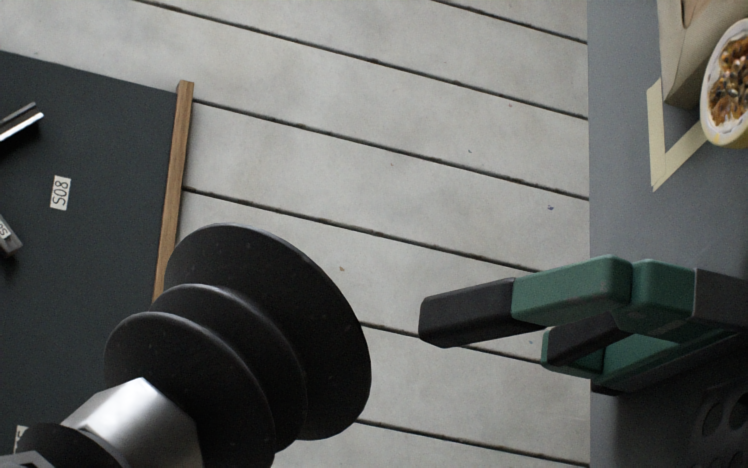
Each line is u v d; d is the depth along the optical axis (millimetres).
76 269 1928
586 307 893
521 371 2109
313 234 2082
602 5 1202
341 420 174
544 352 1012
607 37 1183
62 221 1947
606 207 1127
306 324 167
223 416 161
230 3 2180
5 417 1824
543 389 2110
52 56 2052
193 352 161
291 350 166
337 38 2218
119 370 167
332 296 167
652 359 967
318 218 2096
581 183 2266
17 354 1859
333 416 173
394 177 2160
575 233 2228
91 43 2080
